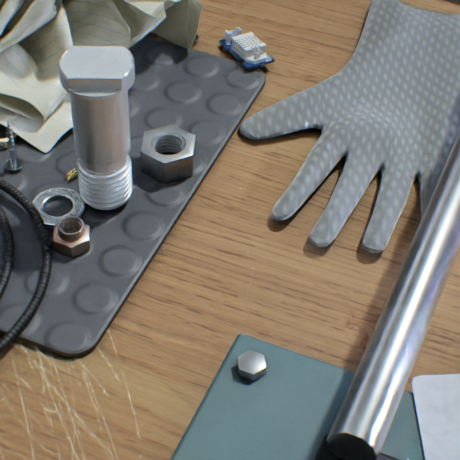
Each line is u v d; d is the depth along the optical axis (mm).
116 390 543
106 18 692
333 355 562
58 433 525
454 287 596
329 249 613
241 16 764
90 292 581
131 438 524
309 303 585
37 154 654
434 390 521
